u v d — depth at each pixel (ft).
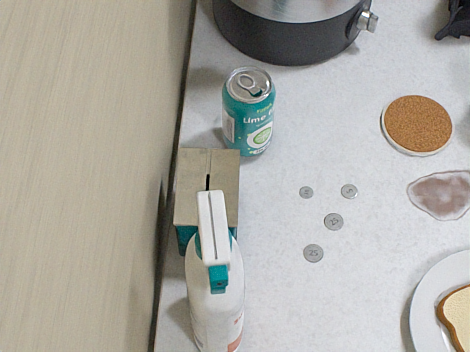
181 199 2.724
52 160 1.332
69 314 1.523
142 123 2.367
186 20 3.514
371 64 3.431
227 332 2.461
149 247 2.706
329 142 3.207
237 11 3.226
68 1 1.363
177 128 3.422
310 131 3.236
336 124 3.255
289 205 3.048
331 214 3.021
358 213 3.030
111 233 1.948
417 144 3.169
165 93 2.902
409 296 2.843
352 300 2.836
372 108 3.301
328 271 2.898
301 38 3.231
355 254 2.935
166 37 2.821
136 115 2.239
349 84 3.369
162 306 2.823
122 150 2.039
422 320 2.743
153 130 2.630
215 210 2.070
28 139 1.180
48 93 1.277
